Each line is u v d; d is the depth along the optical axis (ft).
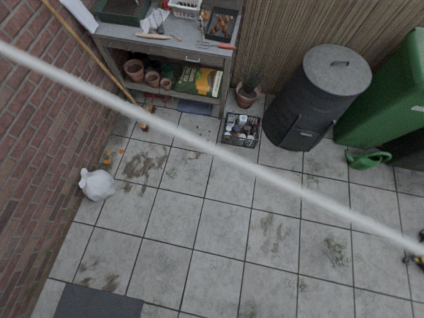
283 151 6.792
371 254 5.655
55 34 4.187
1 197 3.775
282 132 6.212
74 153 5.414
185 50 4.670
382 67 5.099
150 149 6.761
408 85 4.141
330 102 4.708
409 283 5.411
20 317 4.749
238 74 7.087
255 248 5.680
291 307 5.178
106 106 6.386
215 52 4.594
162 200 6.140
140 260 5.532
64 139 4.980
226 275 5.425
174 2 4.861
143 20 4.893
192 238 5.753
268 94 7.657
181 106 7.300
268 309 5.155
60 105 4.663
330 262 5.571
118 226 5.855
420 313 5.159
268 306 5.179
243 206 6.110
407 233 5.875
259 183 6.372
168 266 5.488
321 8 4.660
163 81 6.469
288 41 5.551
